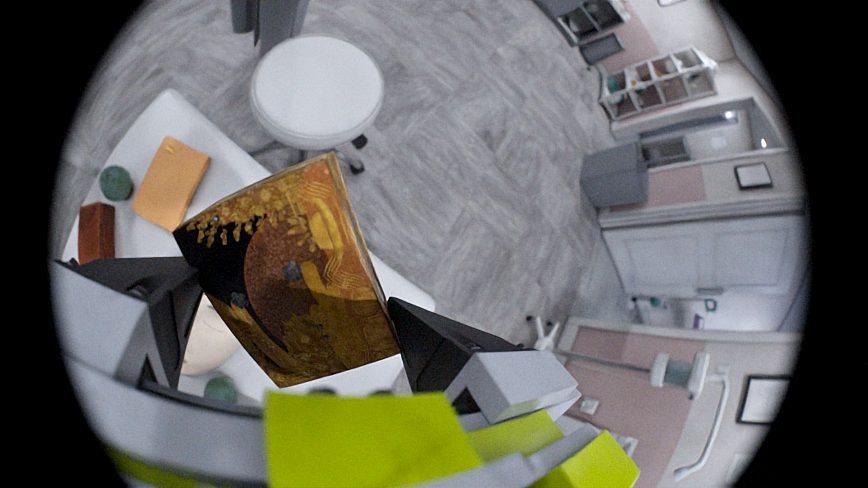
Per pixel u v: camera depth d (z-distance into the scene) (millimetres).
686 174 1454
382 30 1101
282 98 468
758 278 996
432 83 1248
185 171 259
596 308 2047
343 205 76
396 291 446
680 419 747
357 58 557
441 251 1232
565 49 2230
